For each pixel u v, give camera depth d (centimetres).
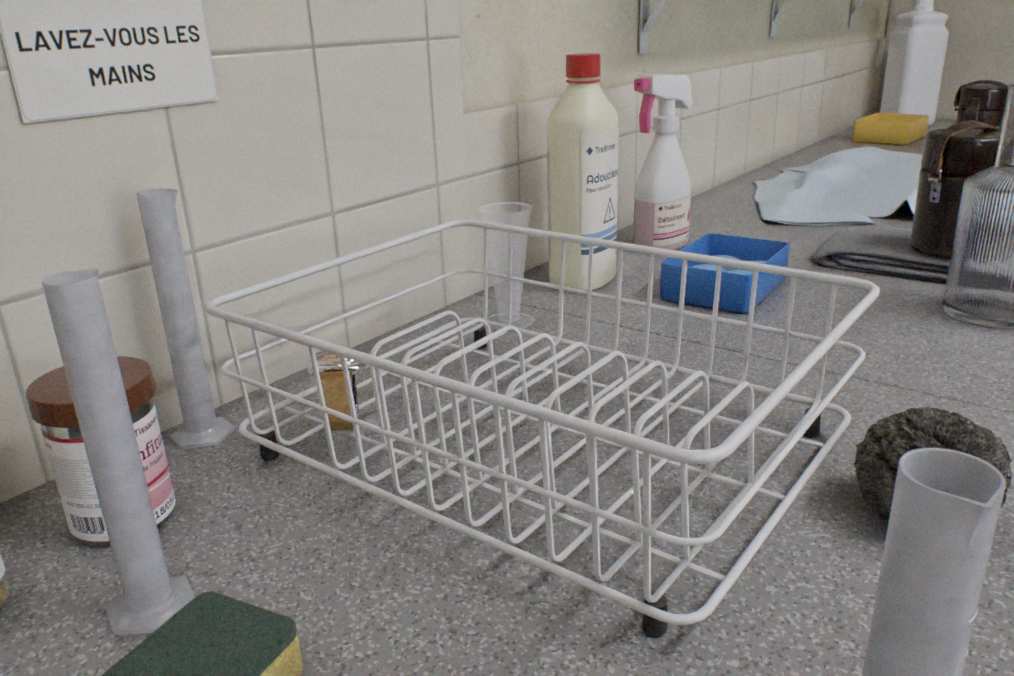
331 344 50.1
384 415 49.4
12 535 53.7
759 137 161.4
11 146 53.4
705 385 52.1
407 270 86.6
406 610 45.7
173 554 51.2
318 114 73.0
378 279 83.4
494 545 47.3
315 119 72.9
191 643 39.3
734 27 143.0
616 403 68.7
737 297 86.9
